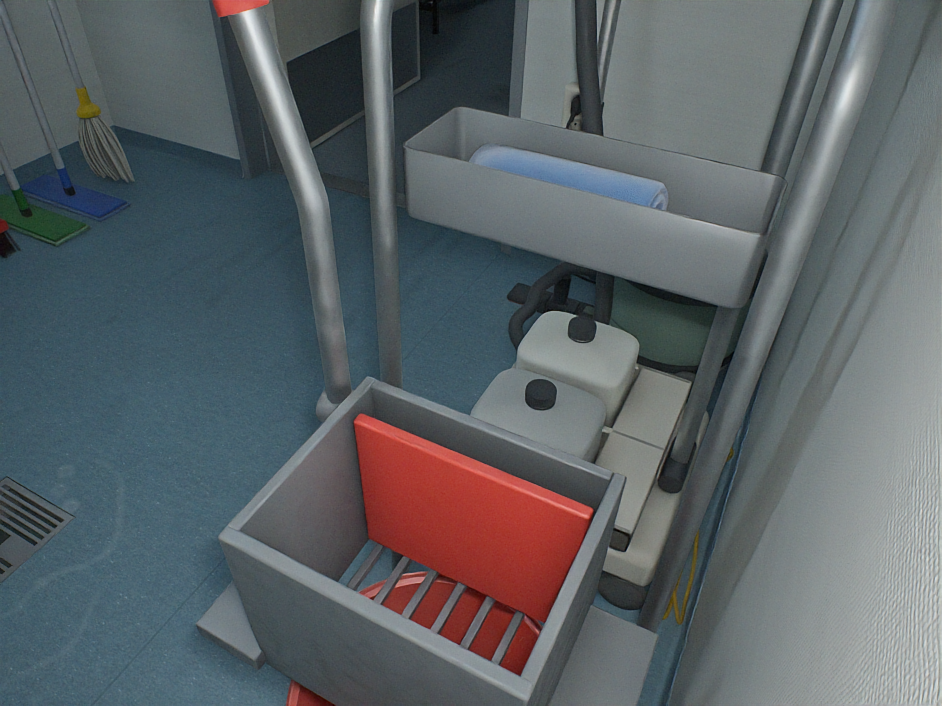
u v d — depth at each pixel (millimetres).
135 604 1130
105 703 1008
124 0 2090
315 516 568
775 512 601
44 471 1337
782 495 595
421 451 545
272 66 418
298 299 1780
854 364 473
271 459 1372
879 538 282
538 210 565
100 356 1598
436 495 572
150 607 1126
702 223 505
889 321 408
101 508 1274
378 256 655
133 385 1526
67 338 1646
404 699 479
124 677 1038
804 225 457
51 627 1095
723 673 567
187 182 2263
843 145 422
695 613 1059
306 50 2268
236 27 405
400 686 468
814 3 681
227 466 1356
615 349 1191
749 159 1501
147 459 1366
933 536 225
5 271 1857
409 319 1724
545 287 1650
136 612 1119
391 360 734
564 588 442
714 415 582
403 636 417
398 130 2606
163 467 1351
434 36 3522
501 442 545
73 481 1320
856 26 403
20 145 2184
